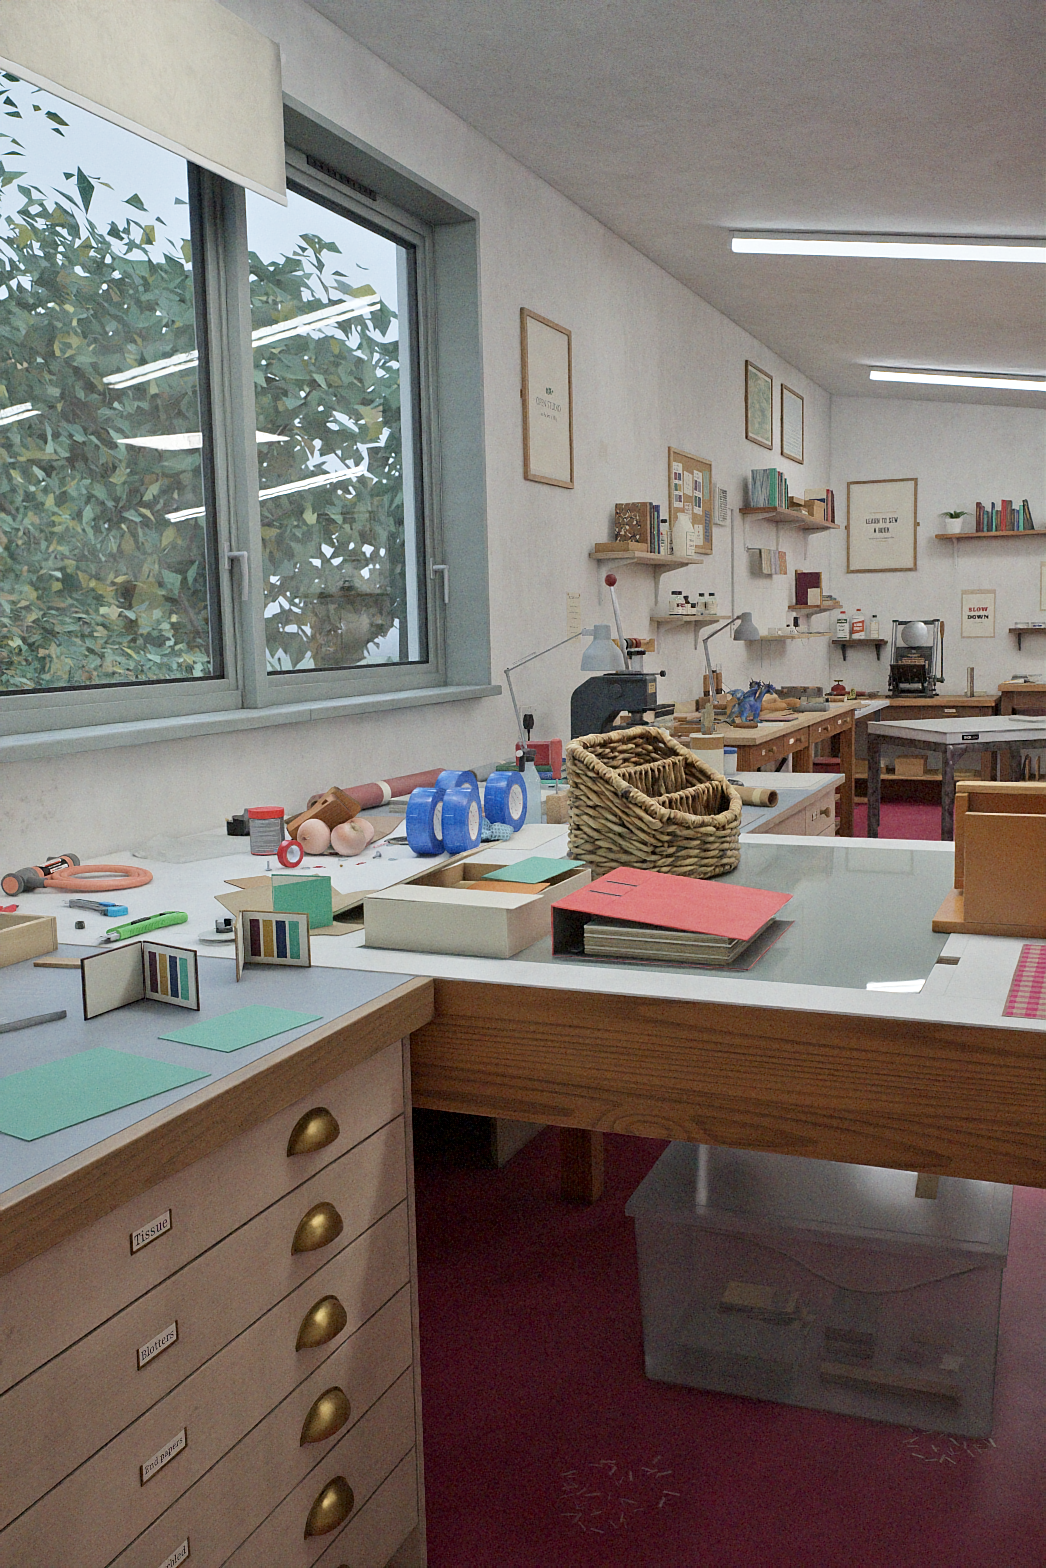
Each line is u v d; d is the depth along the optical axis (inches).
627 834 96.69
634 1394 95.01
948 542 389.86
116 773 117.75
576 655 217.03
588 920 83.07
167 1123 52.91
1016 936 79.56
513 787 124.49
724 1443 89.12
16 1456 47.81
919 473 390.76
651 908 78.41
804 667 375.11
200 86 121.23
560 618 210.43
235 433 139.60
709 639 287.34
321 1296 66.25
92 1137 51.29
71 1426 50.34
